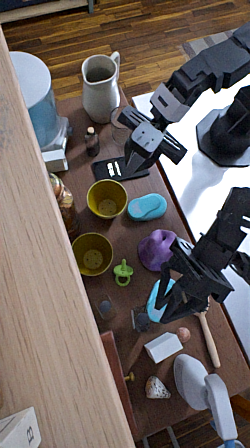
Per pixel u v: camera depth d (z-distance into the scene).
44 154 0.731
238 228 0.378
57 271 0.175
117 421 0.151
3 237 0.180
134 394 0.619
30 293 0.170
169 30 2.185
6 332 0.162
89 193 0.699
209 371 0.640
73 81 1.984
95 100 0.741
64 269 0.175
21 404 0.151
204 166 0.835
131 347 0.649
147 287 0.694
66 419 0.150
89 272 0.671
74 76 1.999
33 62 0.622
